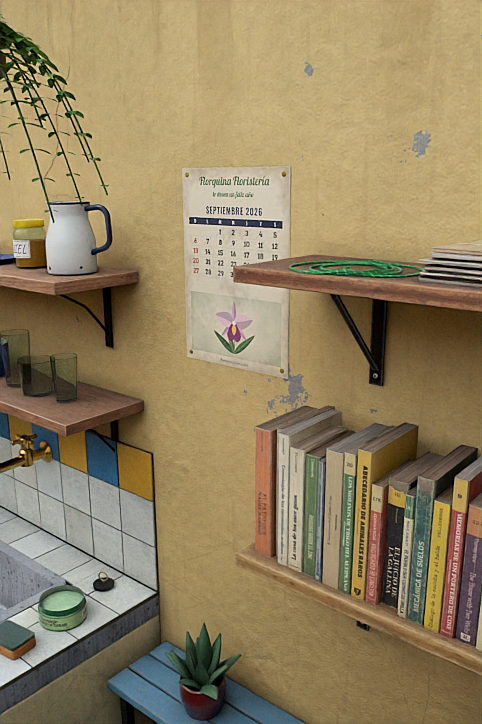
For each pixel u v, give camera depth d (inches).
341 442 38.31
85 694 57.56
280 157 44.20
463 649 33.76
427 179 38.14
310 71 41.46
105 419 55.28
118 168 54.38
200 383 53.40
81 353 62.76
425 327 40.11
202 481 55.63
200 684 53.16
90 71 54.17
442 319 39.32
